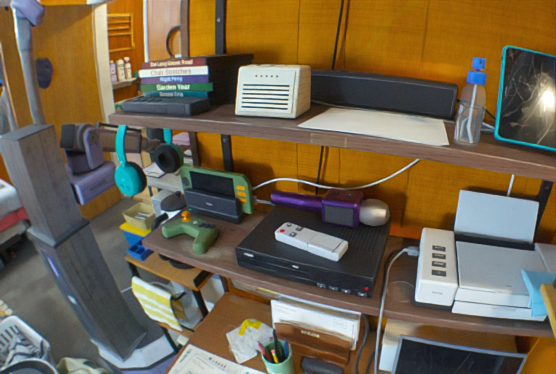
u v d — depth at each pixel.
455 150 0.335
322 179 0.667
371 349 0.771
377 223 0.575
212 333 0.731
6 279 1.214
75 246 0.739
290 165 0.666
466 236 0.566
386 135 0.347
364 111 0.456
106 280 0.889
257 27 0.538
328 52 0.543
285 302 0.786
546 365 0.514
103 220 2.168
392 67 0.538
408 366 0.609
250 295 0.906
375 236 0.572
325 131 0.352
